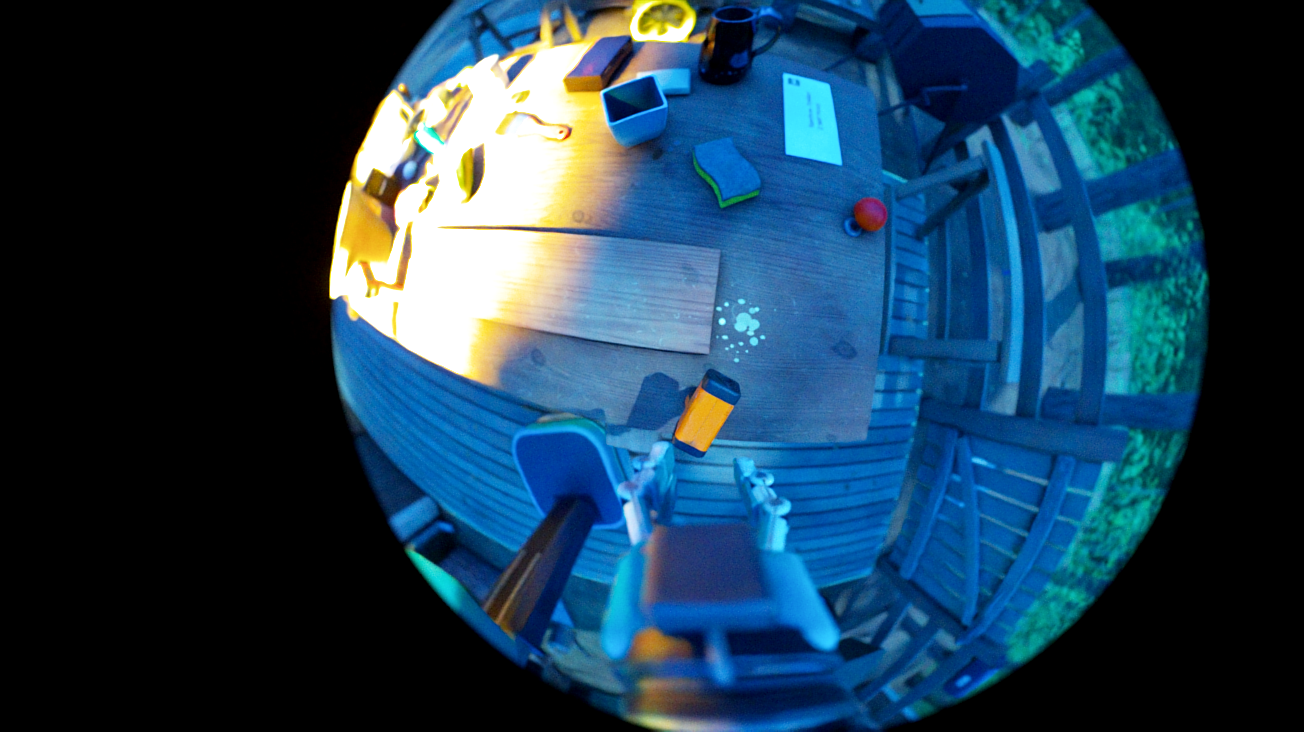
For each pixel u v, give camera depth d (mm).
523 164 320
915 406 1353
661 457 148
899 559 1084
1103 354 478
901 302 1384
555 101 339
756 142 428
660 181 382
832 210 448
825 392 413
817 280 427
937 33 524
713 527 67
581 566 806
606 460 745
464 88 250
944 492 1016
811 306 420
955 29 472
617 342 330
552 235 316
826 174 454
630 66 383
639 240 350
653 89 328
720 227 399
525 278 300
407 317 213
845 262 443
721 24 289
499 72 242
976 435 970
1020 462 693
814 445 1193
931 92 796
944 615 561
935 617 591
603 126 364
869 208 409
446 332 255
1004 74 551
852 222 447
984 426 913
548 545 389
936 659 466
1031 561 383
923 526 1020
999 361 691
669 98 398
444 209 259
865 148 486
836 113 481
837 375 420
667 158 388
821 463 1193
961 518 855
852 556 1177
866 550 1202
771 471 1132
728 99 425
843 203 455
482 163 291
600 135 362
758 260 407
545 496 647
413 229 223
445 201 259
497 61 216
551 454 687
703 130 407
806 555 1117
